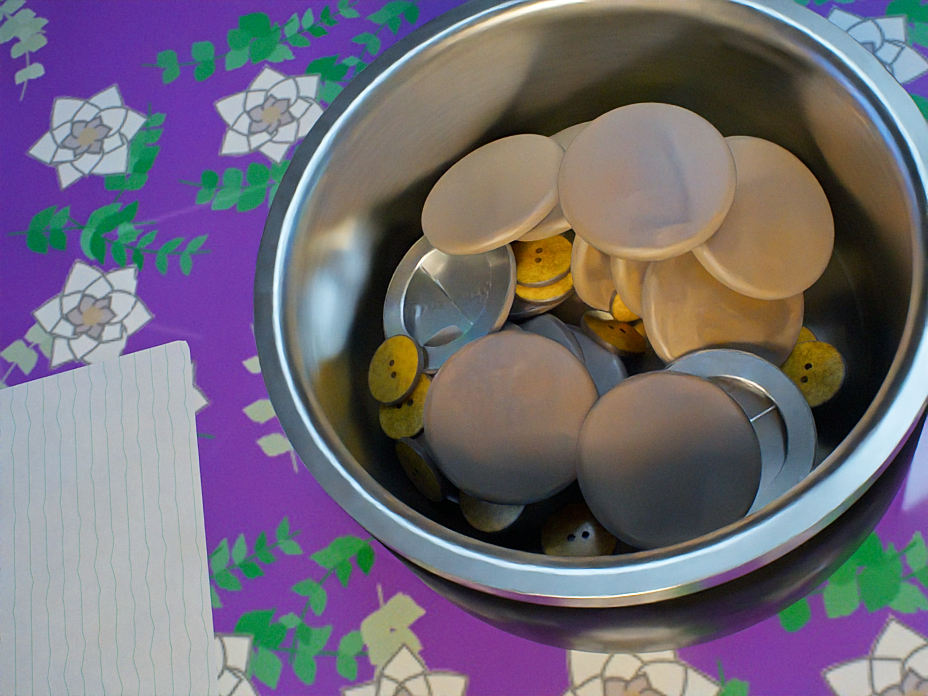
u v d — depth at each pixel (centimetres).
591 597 31.1
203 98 53.7
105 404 48.1
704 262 38.3
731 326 39.0
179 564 44.6
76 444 47.7
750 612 35.9
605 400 37.7
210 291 49.3
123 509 46.0
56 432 48.1
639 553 31.6
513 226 40.1
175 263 50.3
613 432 37.3
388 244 44.1
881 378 38.6
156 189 52.1
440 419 38.5
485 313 40.2
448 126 42.8
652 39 40.5
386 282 44.4
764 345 39.4
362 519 33.4
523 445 37.9
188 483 45.9
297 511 44.4
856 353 40.3
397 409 41.2
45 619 44.9
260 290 37.3
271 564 43.8
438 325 42.3
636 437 37.2
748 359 38.3
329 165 39.1
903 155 34.4
